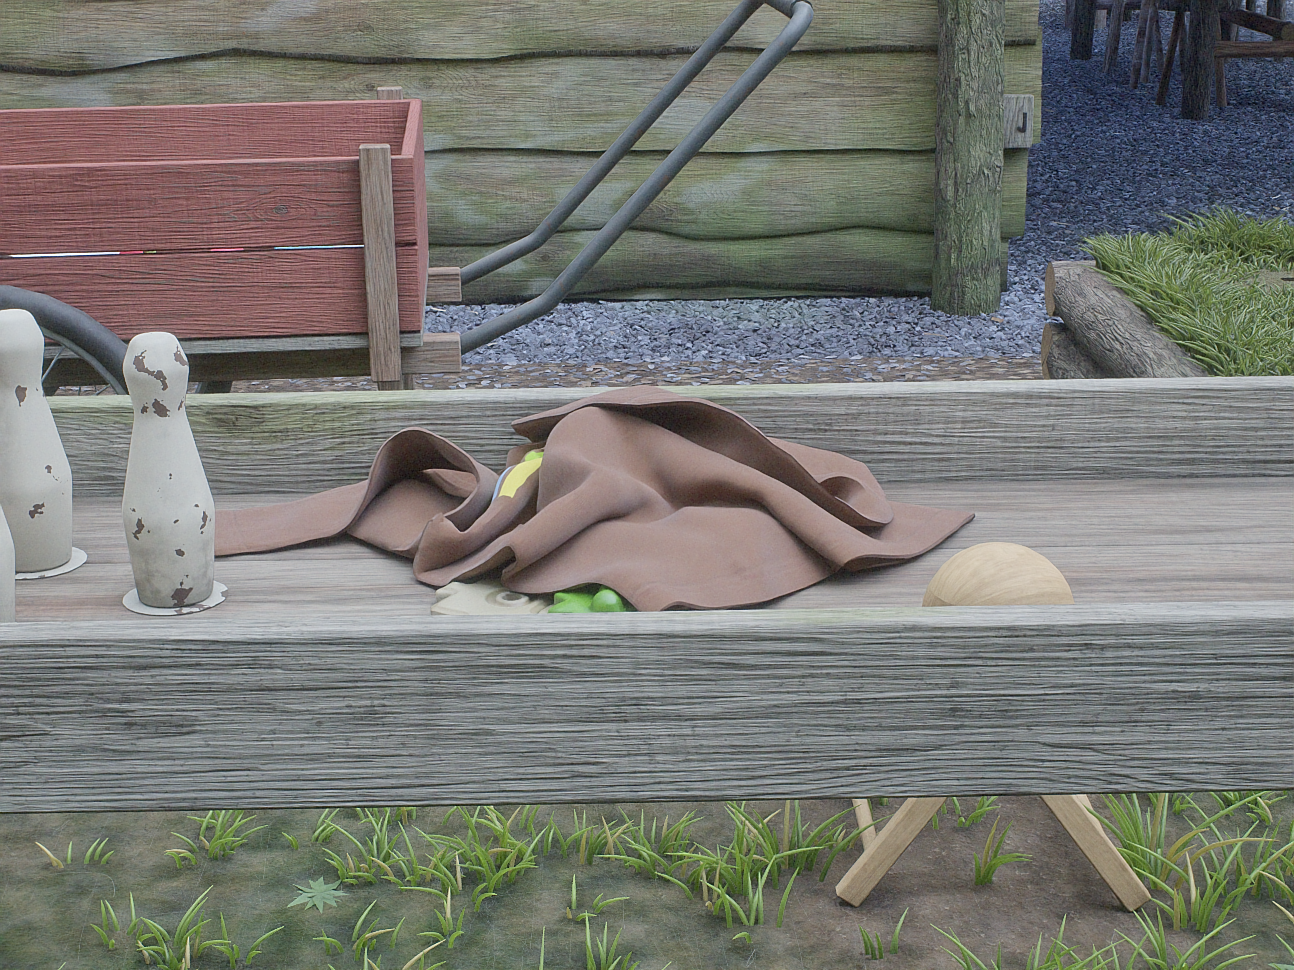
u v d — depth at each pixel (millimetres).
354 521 1322
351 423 1417
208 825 2299
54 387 3122
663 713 1023
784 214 4663
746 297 4793
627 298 4747
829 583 1248
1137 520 1350
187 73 4558
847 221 4668
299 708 1020
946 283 4587
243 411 1413
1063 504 1383
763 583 1205
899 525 1327
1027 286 4854
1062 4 11725
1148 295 3017
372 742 1026
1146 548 1299
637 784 1035
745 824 2211
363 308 2778
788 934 2062
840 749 1031
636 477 1304
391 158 2723
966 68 4436
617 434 1320
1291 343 2724
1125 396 1418
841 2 4528
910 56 4570
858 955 2024
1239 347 2720
